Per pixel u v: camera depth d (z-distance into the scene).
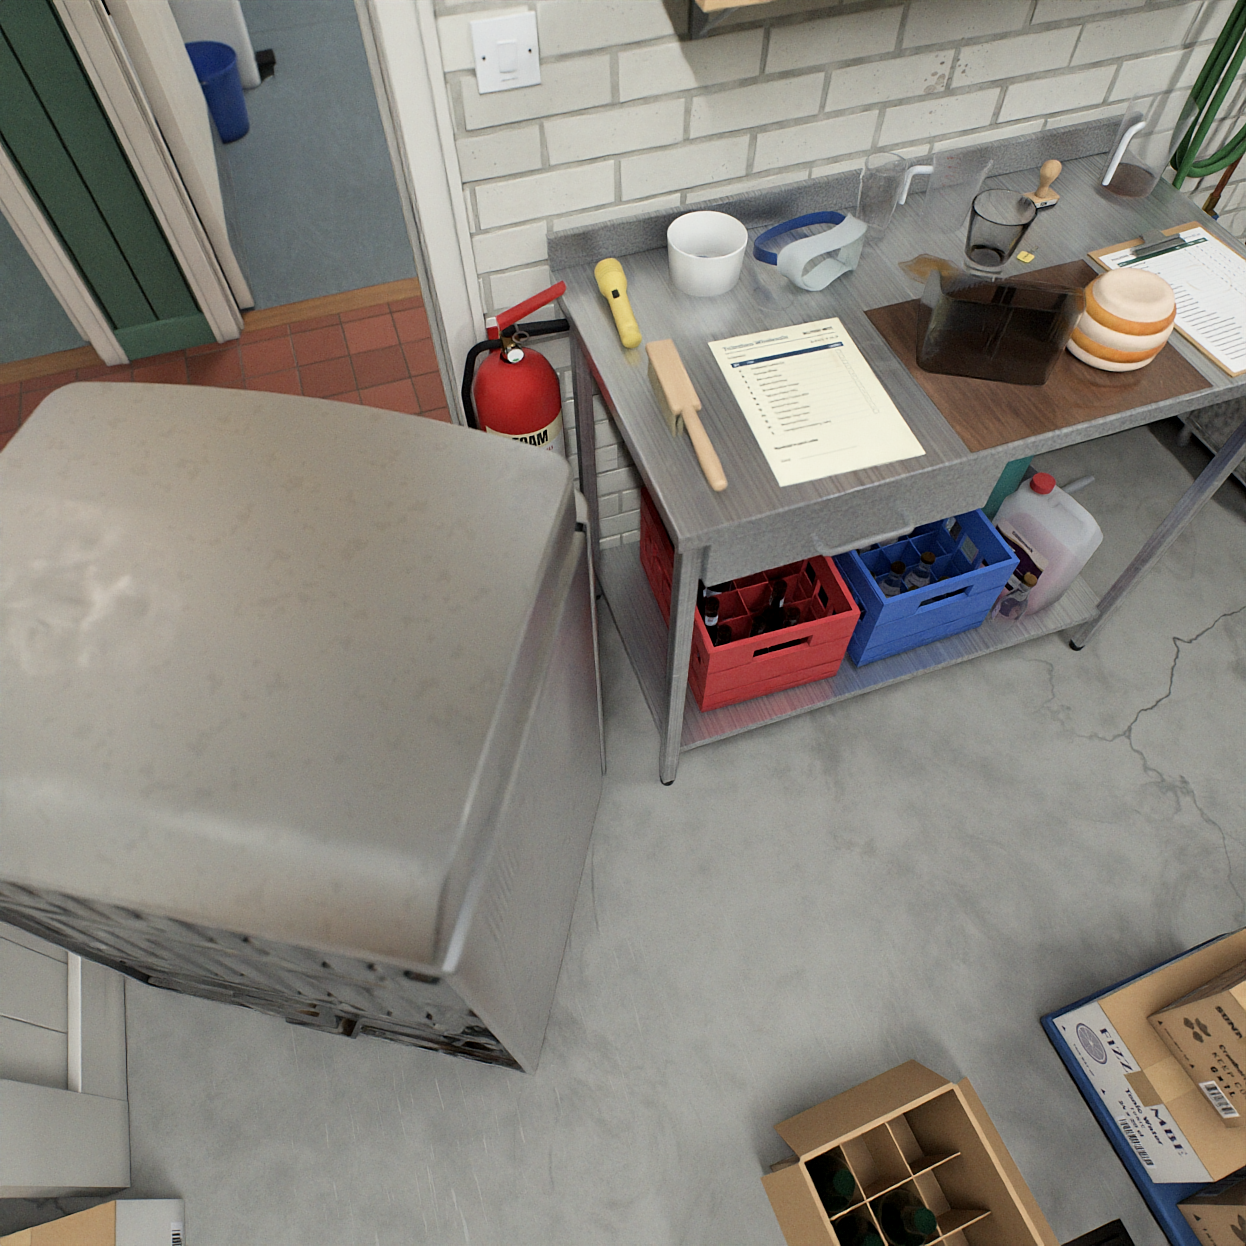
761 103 1.326
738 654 1.638
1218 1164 1.255
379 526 1.034
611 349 1.310
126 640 0.950
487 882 0.911
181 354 2.655
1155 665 2.044
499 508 1.048
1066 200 1.513
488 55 1.141
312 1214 1.474
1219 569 2.194
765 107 1.334
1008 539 1.858
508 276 1.422
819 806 1.861
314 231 2.993
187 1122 1.548
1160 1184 1.390
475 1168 1.508
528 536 1.025
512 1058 1.525
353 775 0.862
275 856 0.831
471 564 1.003
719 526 1.124
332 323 2.730
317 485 1.070
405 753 0.875
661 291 1.384
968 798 1.869
